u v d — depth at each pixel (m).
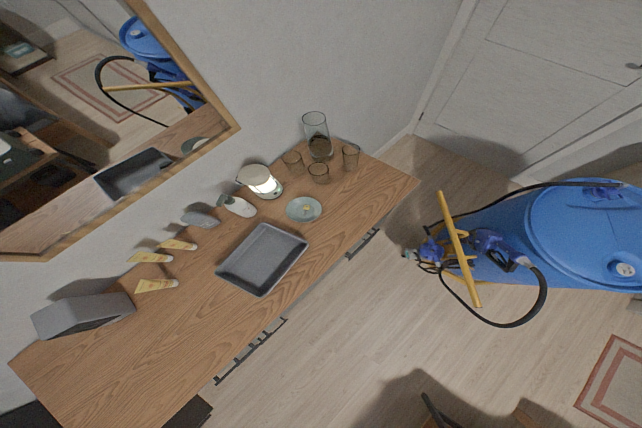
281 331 1.420
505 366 1.327
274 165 0.829
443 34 1.080
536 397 1.273
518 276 0.859
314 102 0.769
